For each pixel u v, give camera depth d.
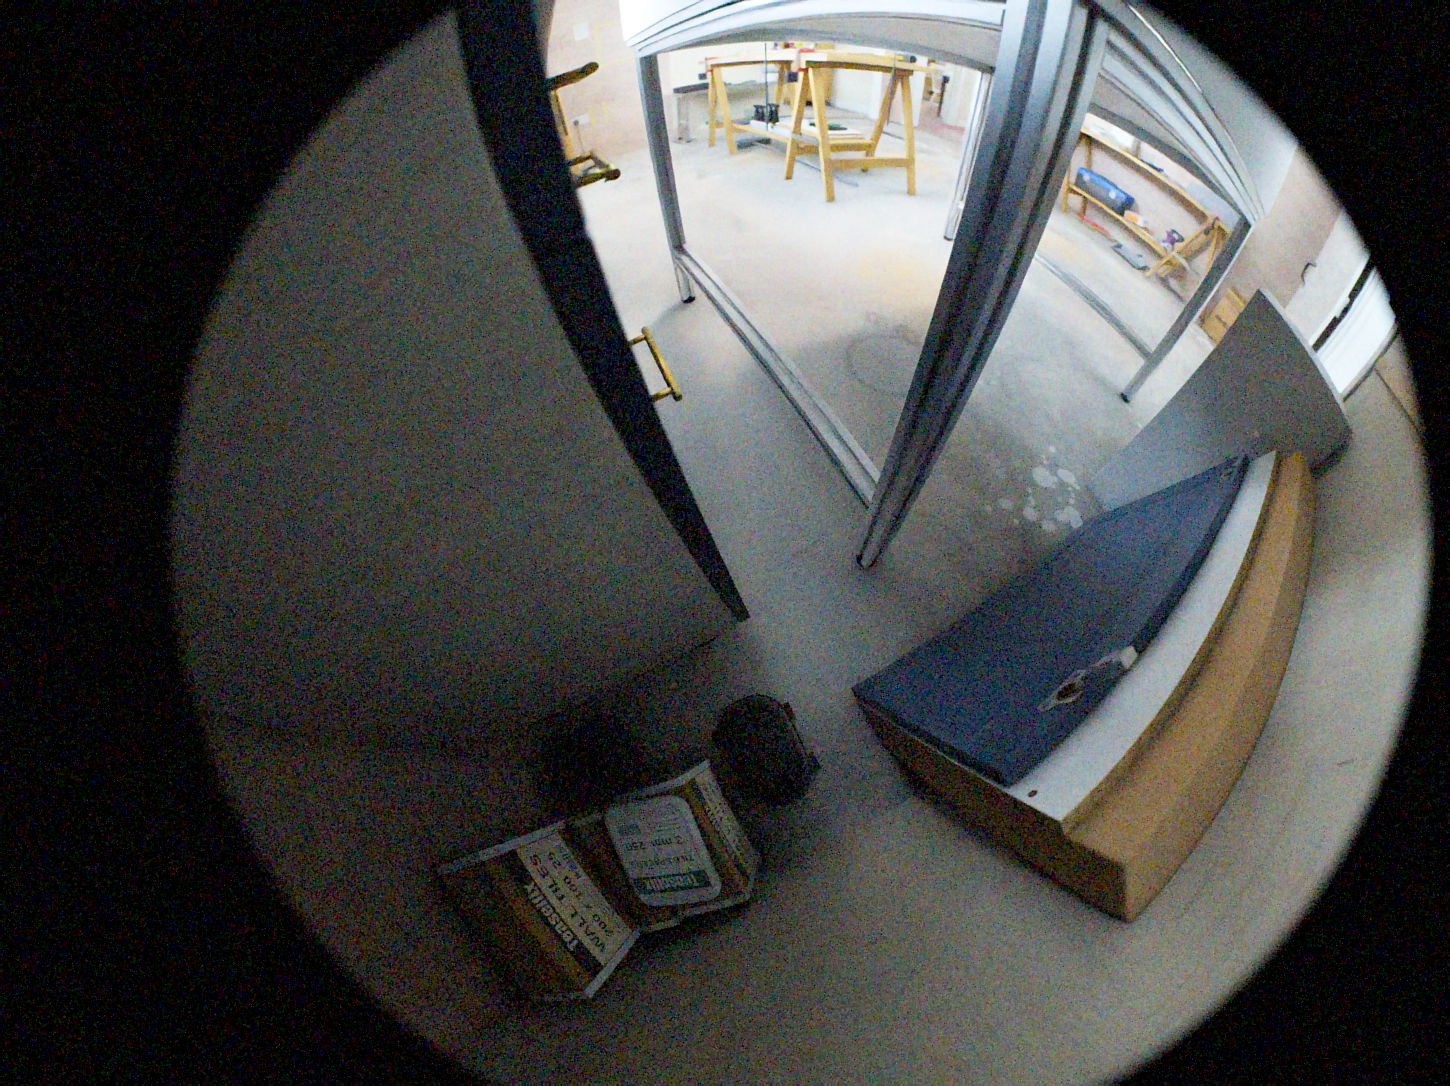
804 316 1.107
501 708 0.410
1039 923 0.171
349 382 0.069
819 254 1.262
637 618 0.390
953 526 0.855
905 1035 0.110
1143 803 0.147
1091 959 0.099
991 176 0.166
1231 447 0.454
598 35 0.932
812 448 0.923
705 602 0.453
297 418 0.056
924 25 0.214
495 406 0.126
